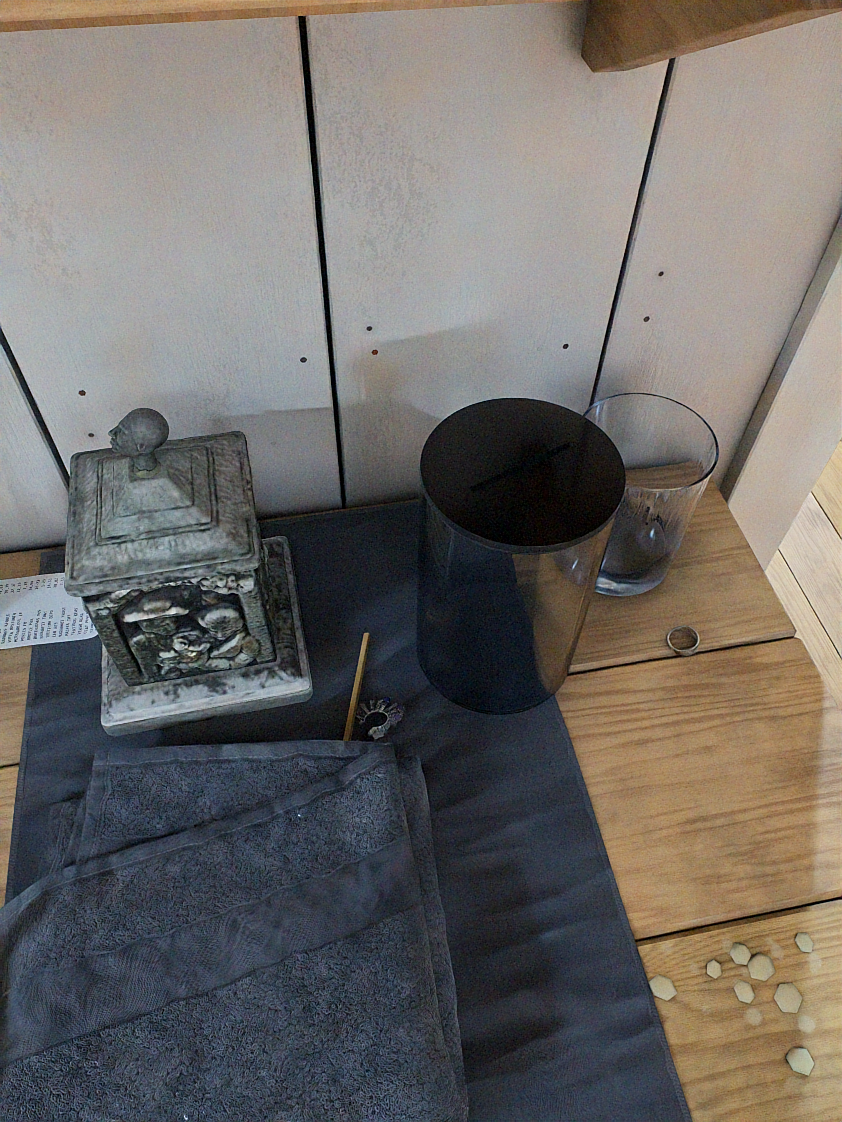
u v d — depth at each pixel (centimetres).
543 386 55.8
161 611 42.9
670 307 52.5
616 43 35.3
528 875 44.5
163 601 42.7
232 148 39.7
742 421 62.4
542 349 53.3
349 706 50.4
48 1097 35.5
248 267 44.8
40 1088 35.7
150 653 45.4
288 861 42.0
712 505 61.0
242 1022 37.1
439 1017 37.9
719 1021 40.5
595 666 52.8
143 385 49.5
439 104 40.0
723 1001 41.0
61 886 41.4
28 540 57.8
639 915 43.4
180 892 41.2
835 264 50.5
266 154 40.3
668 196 46.3
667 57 33.9
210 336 47.7
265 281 45.6
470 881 44.3
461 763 48.3
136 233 42.1
